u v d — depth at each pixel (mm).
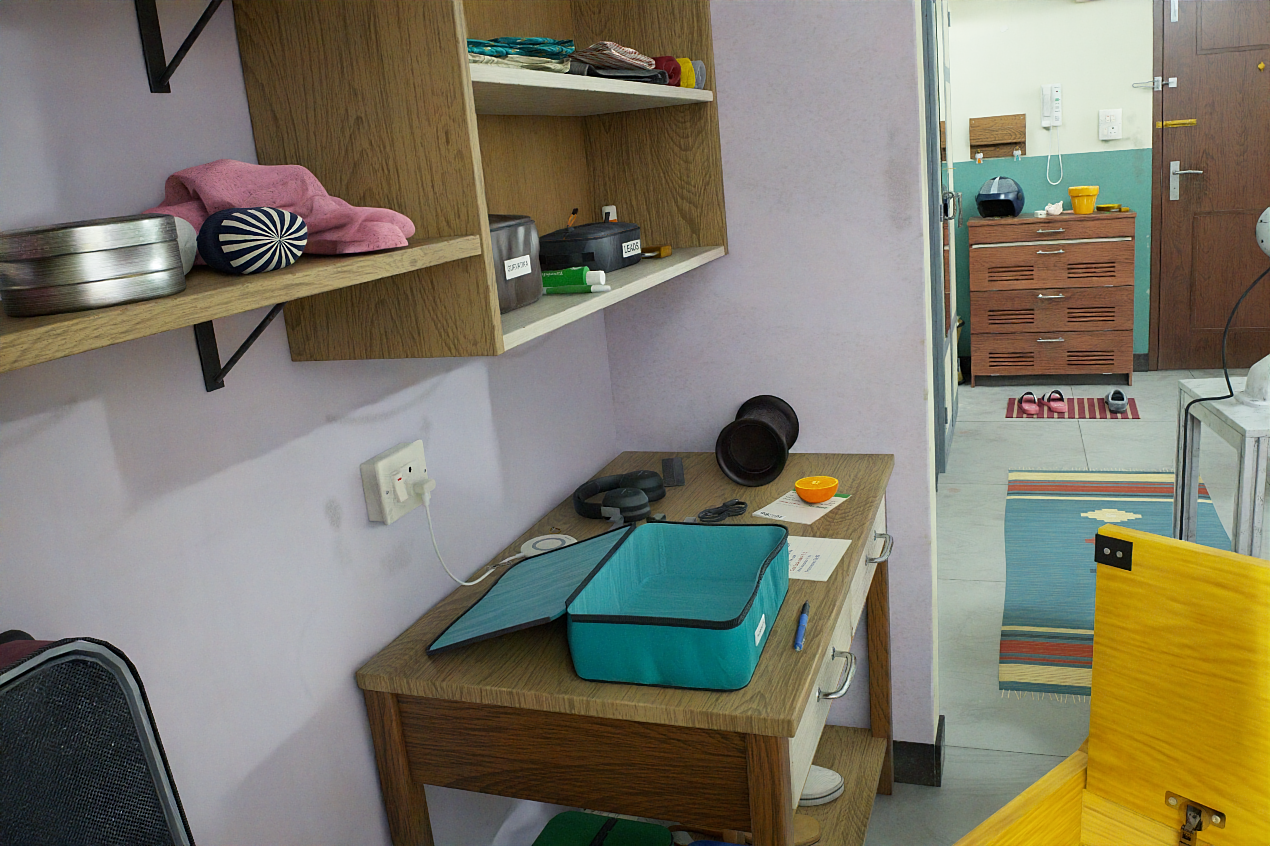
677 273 1633
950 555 3199
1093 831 890
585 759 1181
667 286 1983
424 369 1428
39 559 853
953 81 5212
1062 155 5124
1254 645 742
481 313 1057
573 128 1887
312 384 1199
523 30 1695
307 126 1071
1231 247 4959
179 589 1003
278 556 1142
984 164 5266
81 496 895
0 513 819
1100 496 3554
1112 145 5031
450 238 1003
